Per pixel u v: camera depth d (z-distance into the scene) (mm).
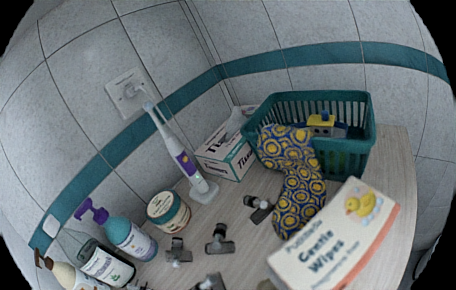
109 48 291
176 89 438
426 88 150
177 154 313
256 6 323
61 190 246
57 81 219
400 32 136
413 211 132
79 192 279
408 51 148
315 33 293
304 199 271
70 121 257
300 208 262
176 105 444
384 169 228
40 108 198
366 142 179
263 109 389
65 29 194
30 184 183
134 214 380
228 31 418
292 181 308
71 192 264
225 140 446
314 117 344
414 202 140
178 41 418
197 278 235
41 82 188
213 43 476
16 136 152
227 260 247
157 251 303
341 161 263
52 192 228
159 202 337
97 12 238
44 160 215
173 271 258
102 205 319
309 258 155
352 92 282
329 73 338
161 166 430
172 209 309
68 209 255
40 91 191
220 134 449
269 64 424
